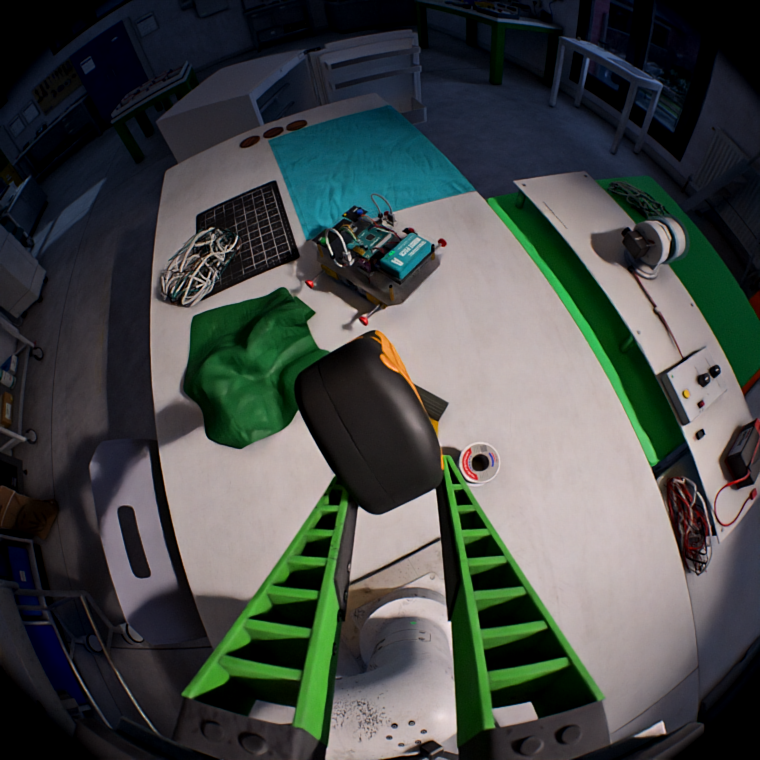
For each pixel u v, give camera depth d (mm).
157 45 2861
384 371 100
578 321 583
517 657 66
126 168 2497
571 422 500
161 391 588
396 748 141
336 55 1237
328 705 60
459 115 2096
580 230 586
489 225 656
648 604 370
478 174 1794
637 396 520
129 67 2736
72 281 1918
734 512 357
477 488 481
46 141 3034
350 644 403
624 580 396
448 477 120
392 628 315
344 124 862
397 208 692
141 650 1004
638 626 359
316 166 783
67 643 968
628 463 464
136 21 2156
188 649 1019
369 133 826
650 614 362
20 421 1309
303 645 64
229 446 538
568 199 621
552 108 2147
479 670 52
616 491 451
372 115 871
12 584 484
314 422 99
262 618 70
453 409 527
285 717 160
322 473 510
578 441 488
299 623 78
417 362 560
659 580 382
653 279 532
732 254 1482
